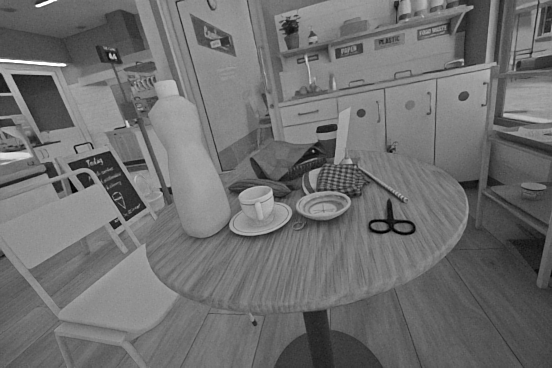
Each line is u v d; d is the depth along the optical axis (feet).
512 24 5.346
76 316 2.285
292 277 0.976
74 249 7.055
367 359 2.796
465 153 5.671
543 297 3.149
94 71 16.866
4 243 2.220
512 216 4.780
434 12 5.716
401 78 5.712
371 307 3.480
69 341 3.924
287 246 1.179
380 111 5.698
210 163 1.401
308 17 6.765
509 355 2.623
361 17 6.530
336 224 1.281
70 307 2.421
